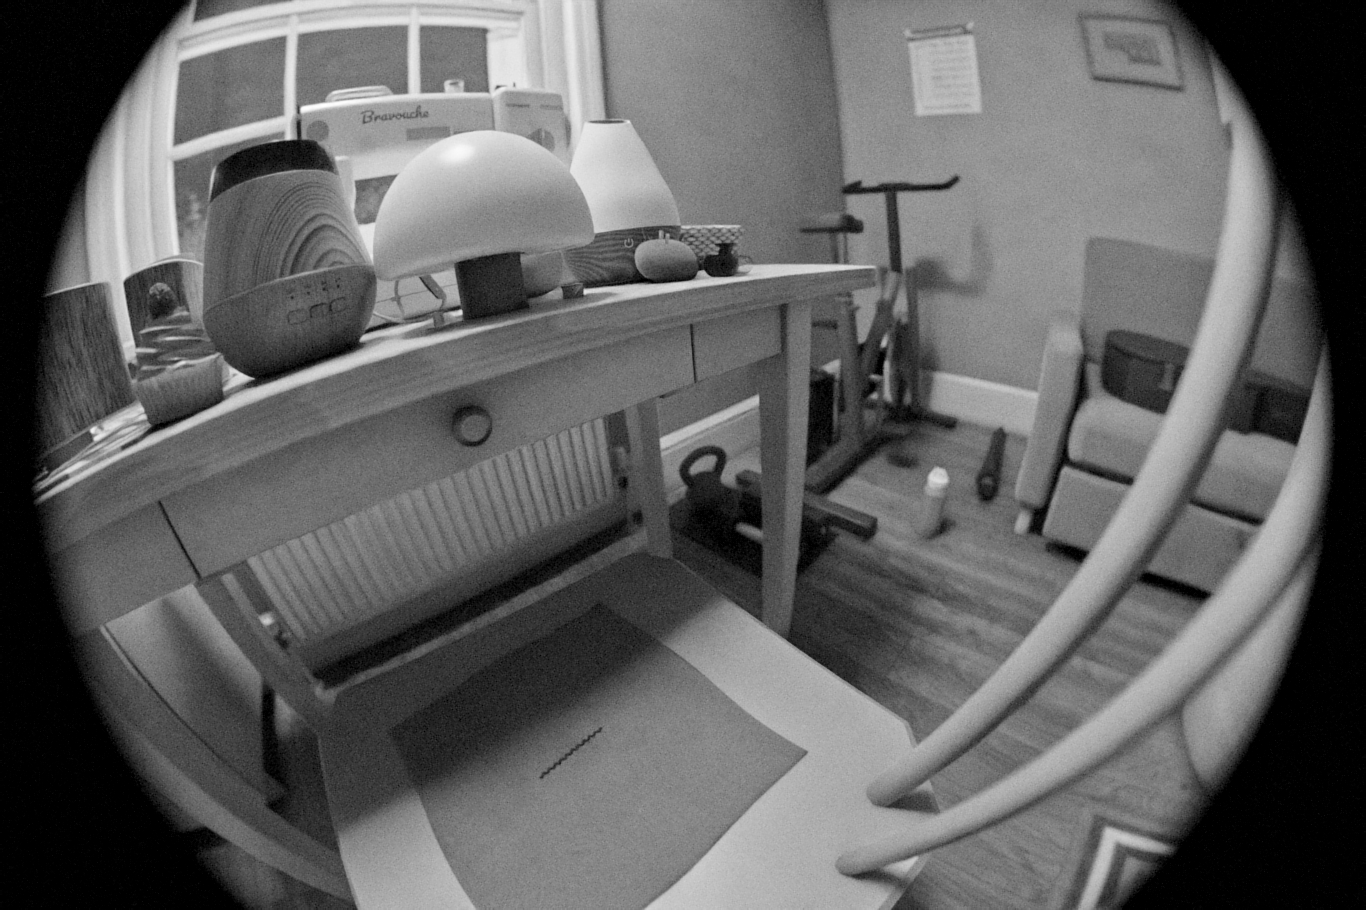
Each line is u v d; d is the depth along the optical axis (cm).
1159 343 78.0
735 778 23.1
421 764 23.1
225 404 15.4
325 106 29.9
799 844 18.1
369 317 27.4
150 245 38.2
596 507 113.1
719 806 21.2
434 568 84.3
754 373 165.0
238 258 16.8
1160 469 8.1
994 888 28.5
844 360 130.0
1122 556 9.2
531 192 24.1
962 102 126.1
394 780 21.4
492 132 24.5
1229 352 5.7
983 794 9.4
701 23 106.3
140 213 34.2
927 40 122.2
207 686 38.3
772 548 73.2
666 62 103.3
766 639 34.6
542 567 113.3
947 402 180.4
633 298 29.9
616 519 131.2
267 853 17.8
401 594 79.7
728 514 114.2
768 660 32.4
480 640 35.8
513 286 30.7
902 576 96.2
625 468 118.9
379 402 19.9
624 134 41.6
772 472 67.2
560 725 27.6
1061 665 11.2
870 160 168.1
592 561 114.9
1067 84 90.8
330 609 68.1
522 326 24.8
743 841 18.8
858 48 145.5
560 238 26.4
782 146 146.6
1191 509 55.7
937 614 82.7
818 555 108.6
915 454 152.7
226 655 49.7
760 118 135.1
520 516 97.4
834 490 136.9
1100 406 75.9
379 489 27.4
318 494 24.1
